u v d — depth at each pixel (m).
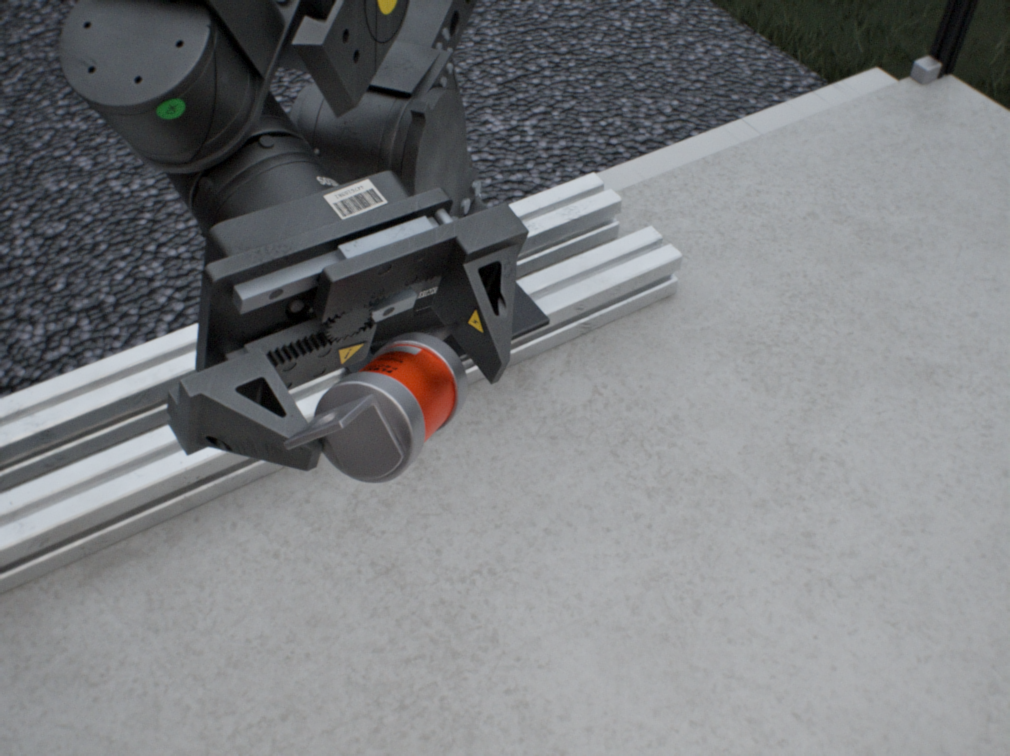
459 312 0.414
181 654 0.577
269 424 0.358
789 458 0.673
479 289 0.401
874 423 0.694
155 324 1.853
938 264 0.803
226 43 0.364
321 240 0.375
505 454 0.674
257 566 0.616
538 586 0.608
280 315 0.399
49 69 2.423
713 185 0.868
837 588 0.608
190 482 0.624
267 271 0.368
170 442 0.628
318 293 0.380
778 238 0.822
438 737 0.546
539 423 0.692
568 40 2.523
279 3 0.399
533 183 2.138
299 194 0.392
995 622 0.593
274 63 0.394
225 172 0.396
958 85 0.975
